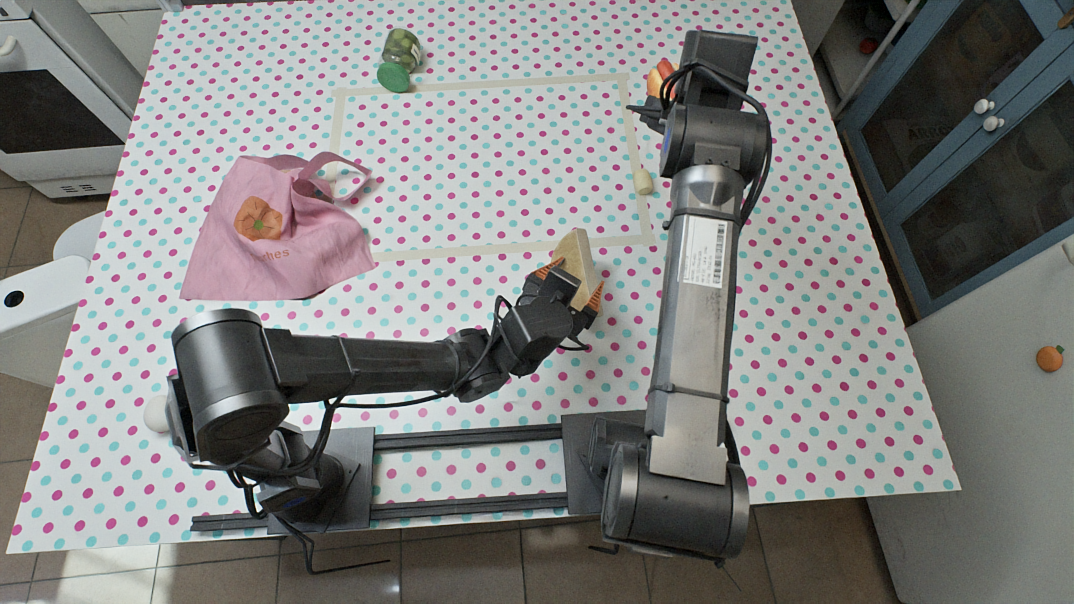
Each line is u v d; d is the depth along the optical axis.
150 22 1.338
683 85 0.449
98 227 1.470
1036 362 0.917
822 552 1.469
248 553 1.467
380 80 1.030
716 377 0.359
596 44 1.111
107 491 0.770
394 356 0.510
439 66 1.087
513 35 1.121
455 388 0.574
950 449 1.122
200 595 1.428
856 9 2.056
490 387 0.625
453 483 0.775
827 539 1.481
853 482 0.775
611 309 0.880
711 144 0.405
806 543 1.478
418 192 0.969
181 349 0.384
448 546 1.474
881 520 1.369
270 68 1.085
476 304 0.884
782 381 0.833
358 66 1.087
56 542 0.744
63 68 1.353
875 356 0.849
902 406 0.818
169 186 0.974
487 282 0.899
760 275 0.904
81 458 0.788
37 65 1.337
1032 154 1.296
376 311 0.879
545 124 1.029
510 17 1.141
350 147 1.008
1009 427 0.980
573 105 1.048
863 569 1.453
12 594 1.429
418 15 1.143
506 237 0.933
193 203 0.960
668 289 0.385
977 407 1.045
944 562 1.168
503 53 1.101
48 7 1.282
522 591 1.432
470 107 1.046
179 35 1.120
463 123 1.030
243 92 1.060
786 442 0.797
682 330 0.369
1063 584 0.906
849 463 0.786
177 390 0.440
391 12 1.147
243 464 0.429
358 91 1.061
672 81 0.463
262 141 1.013
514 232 0.937
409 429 0.805
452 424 0.808
